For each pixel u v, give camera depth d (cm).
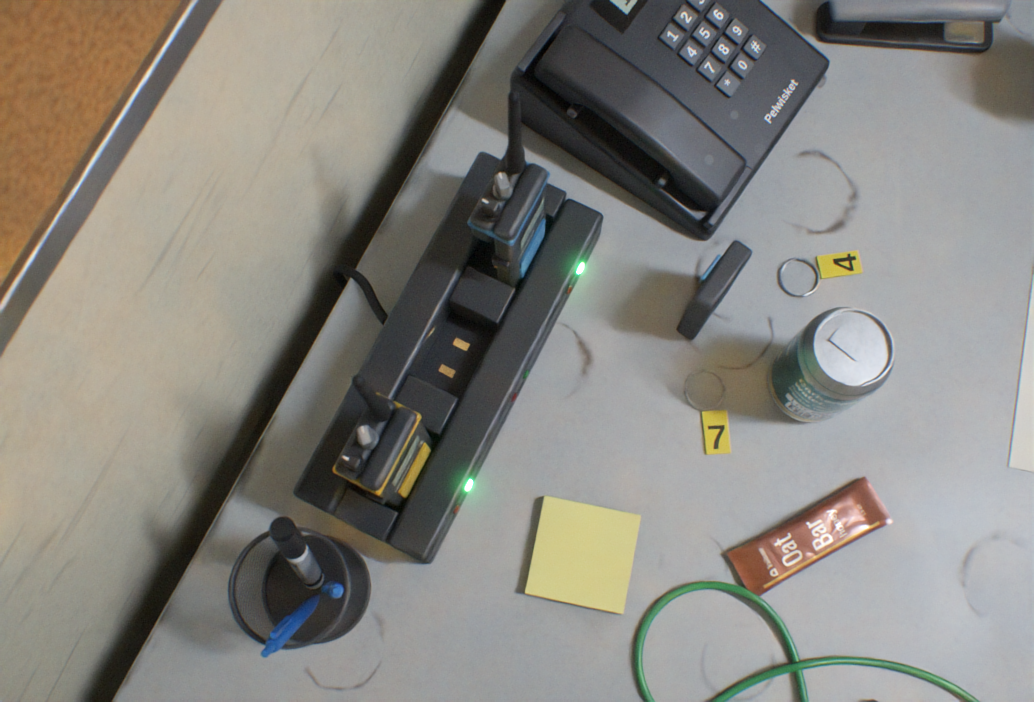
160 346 65.6
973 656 75.6
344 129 77.9
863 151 84.3
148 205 56.4
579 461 78.9
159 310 63.2
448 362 78.4
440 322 77.2
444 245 76.3
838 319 68.9
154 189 56.2
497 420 74.8
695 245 82.7
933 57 86.1
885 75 85.8
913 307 81.4
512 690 75.3
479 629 76.3
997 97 85.3
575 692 75.3
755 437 79.3
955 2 80.7
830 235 82.8
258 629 76.4
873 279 81.9
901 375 80.2
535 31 86.9
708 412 79.4
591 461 78.9
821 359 68.3
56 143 44.5
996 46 86.3
